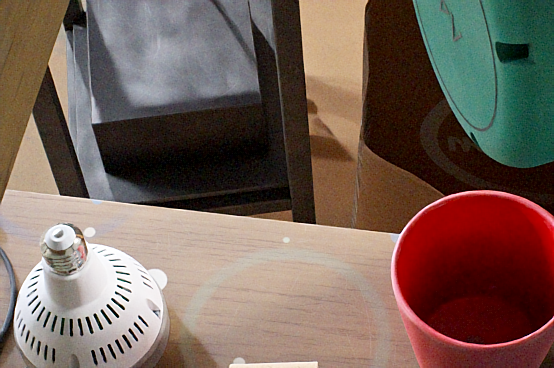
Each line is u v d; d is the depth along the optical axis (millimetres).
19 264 943
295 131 1583
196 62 1672
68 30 1867
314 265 929
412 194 1487
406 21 1631
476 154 1811
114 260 881
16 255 947
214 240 944
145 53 1685
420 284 866
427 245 852
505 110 400
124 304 858
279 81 1507
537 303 872
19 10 142
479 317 891
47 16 151
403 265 828
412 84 1718
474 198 841
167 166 1715
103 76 1669
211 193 1690
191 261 936
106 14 1723
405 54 1677
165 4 1726
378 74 1705
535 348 796
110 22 1715
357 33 2097
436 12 439
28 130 2033
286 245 939
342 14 2119
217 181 1698
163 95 1648
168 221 955
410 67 1695
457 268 882
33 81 149
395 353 890
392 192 1502
